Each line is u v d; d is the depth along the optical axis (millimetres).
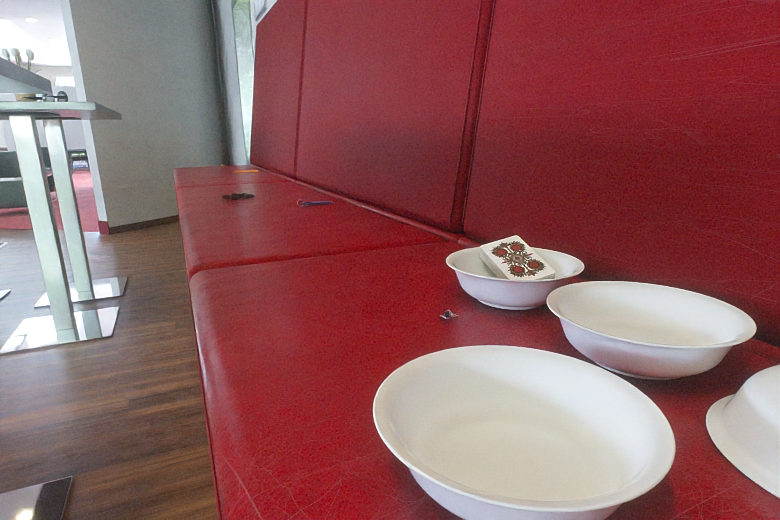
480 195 865
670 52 536
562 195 683
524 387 336
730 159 478
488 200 843
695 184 510
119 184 4717
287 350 462
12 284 3144
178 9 5100
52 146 2702
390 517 258
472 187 888
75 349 2164
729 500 265
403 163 1144
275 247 883
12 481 1338
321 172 1755
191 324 2427
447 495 231
